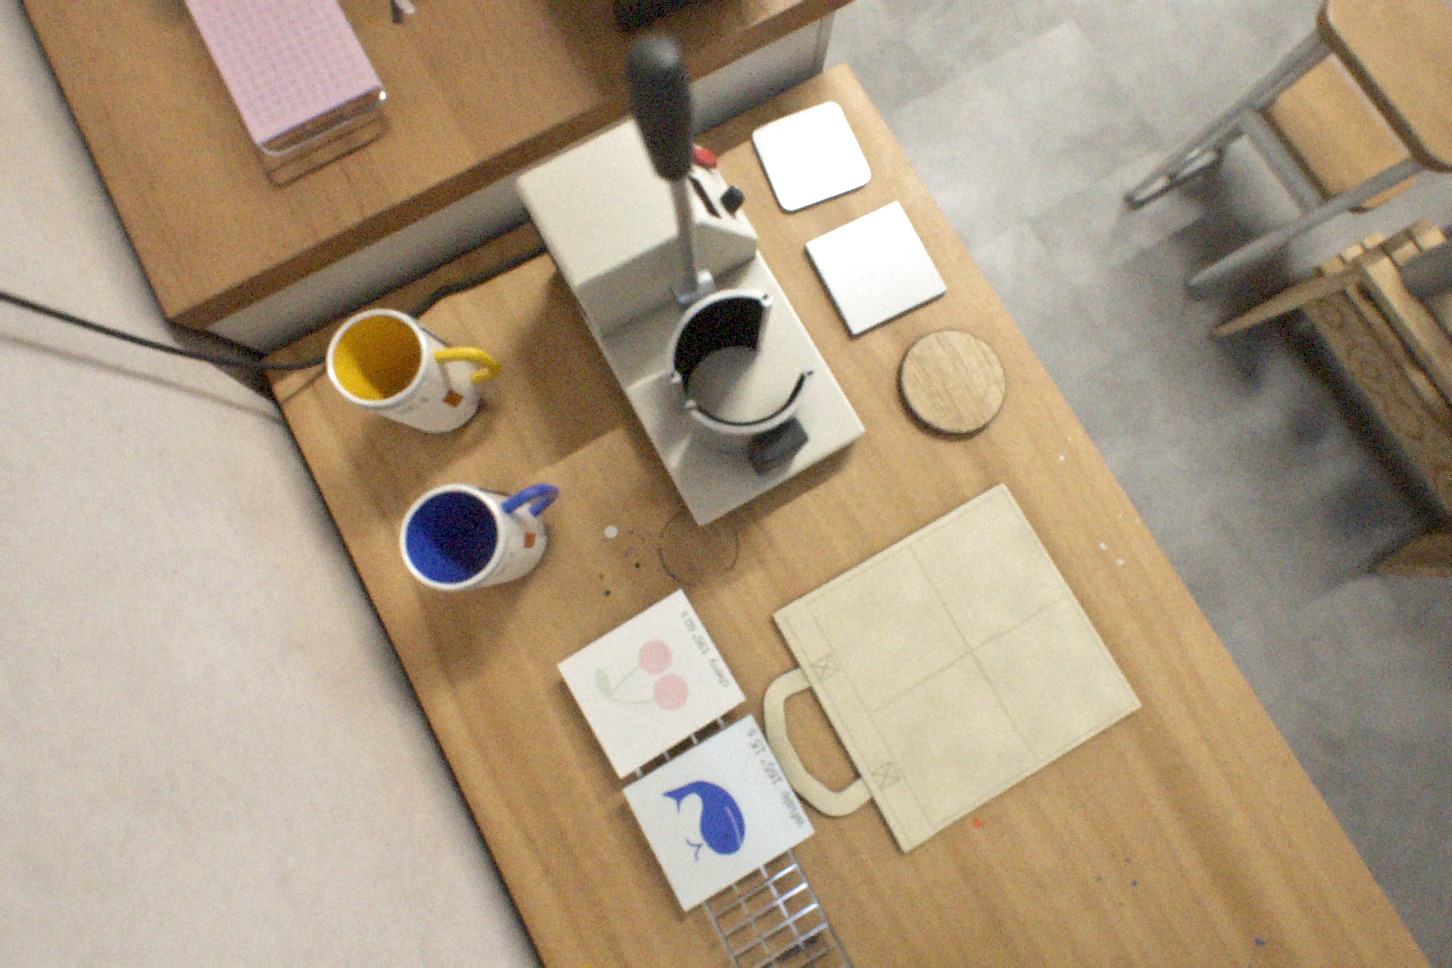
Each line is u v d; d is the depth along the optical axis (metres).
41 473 0.293
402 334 0.437
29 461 0.290
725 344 0.449
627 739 0.435
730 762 0.432
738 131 0.521
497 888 0.451
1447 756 1.215
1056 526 0.476
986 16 1.433
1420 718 1.224
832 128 0.516
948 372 0.484
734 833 0.425
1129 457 1.294
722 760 0.432
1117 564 0.473
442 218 0.470
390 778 0.406
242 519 0.402
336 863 0.333
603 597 0.469
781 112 0.523
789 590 0.470
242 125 0.434
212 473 0.398
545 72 0.440
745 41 0.455
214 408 0.433
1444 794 1.205
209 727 0.306
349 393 0.396
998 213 1.367
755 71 0.501
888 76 1.412
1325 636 1.245
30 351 0.321
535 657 0.463
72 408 0.326
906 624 0.460
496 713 0.457
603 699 0.438
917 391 0.481
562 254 0.374
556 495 0.433
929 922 0.439
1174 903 0.440
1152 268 1.351
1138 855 0.445
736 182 0.515
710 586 0.470
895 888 0.441
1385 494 1.284
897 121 1.397
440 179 0.429
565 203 0.378
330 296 0.486
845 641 0.459
